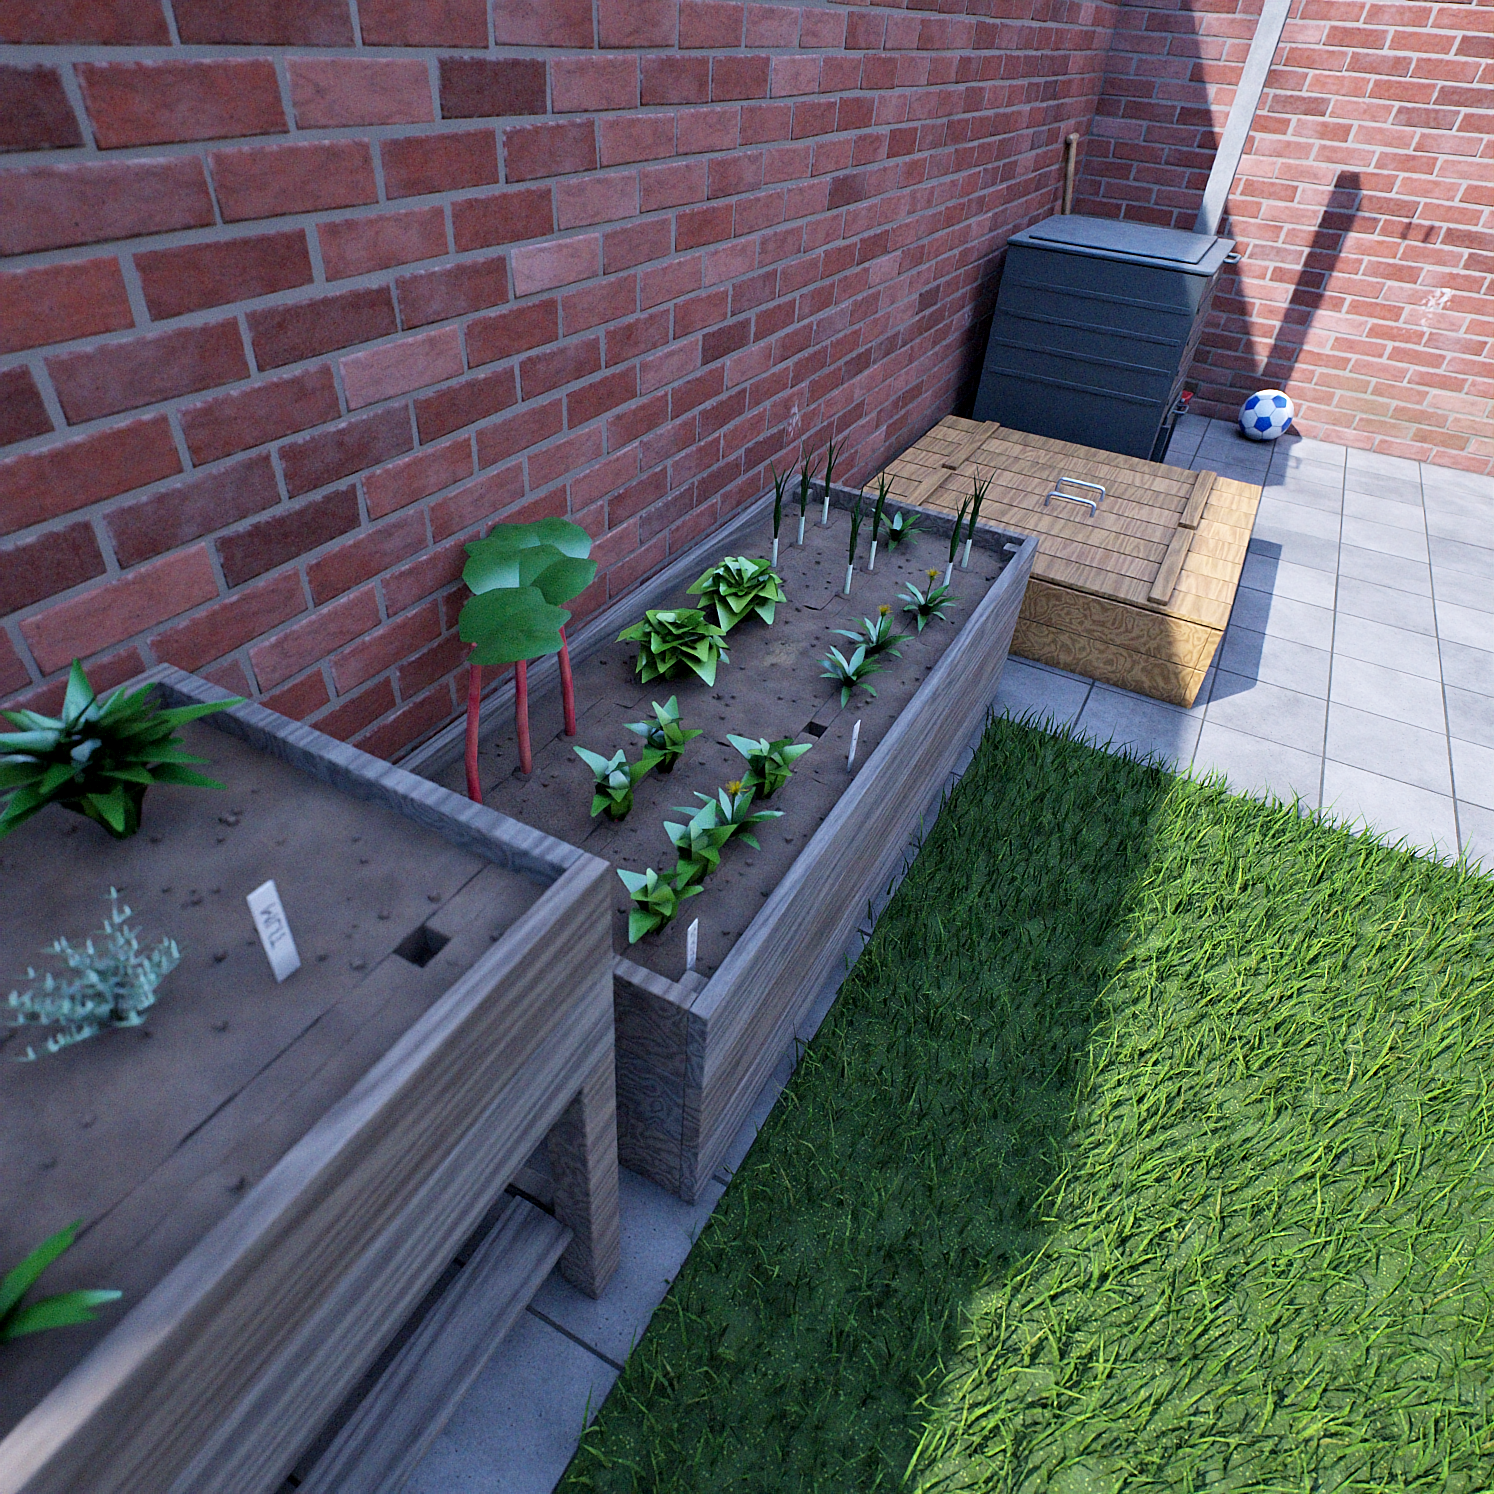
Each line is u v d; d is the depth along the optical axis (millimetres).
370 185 1128
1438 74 3614
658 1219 1414
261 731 997
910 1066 1620
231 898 858
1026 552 2224
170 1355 562
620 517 1862
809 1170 1488
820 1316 1323
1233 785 2328
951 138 2751
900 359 3007
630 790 1442
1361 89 3736
